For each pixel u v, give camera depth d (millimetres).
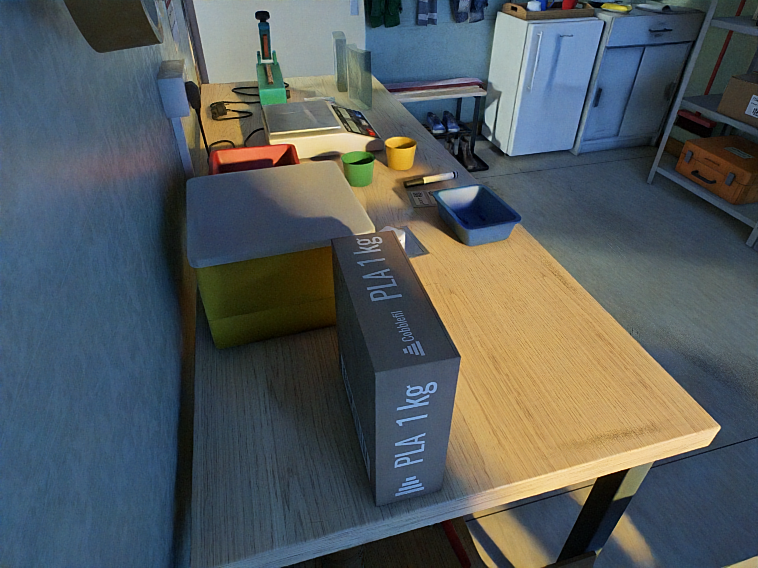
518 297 808
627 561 1293
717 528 1362
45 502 273
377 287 487
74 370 340
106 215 470
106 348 409
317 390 652
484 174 3162
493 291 820
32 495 261
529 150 3302
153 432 506
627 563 1289
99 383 381
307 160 1243
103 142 501
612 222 2683
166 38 1159
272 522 512
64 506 293
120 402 422
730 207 2573
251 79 2799
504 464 566
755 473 1494
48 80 381
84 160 433
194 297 925
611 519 776
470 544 1134
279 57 2771
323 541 504
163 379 584
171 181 884
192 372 777
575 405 633
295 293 692
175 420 610
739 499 1429
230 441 590
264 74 1584
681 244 2509
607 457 574
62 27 434
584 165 3274
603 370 681
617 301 2145
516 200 2882
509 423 611
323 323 741
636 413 623
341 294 538
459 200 1021
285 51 2762
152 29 370
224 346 708
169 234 779
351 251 537
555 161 3325
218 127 1427
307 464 565
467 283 838
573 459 571
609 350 711
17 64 331
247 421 612
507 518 1383
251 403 635
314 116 1280
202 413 622
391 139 1206
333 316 739
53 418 298
